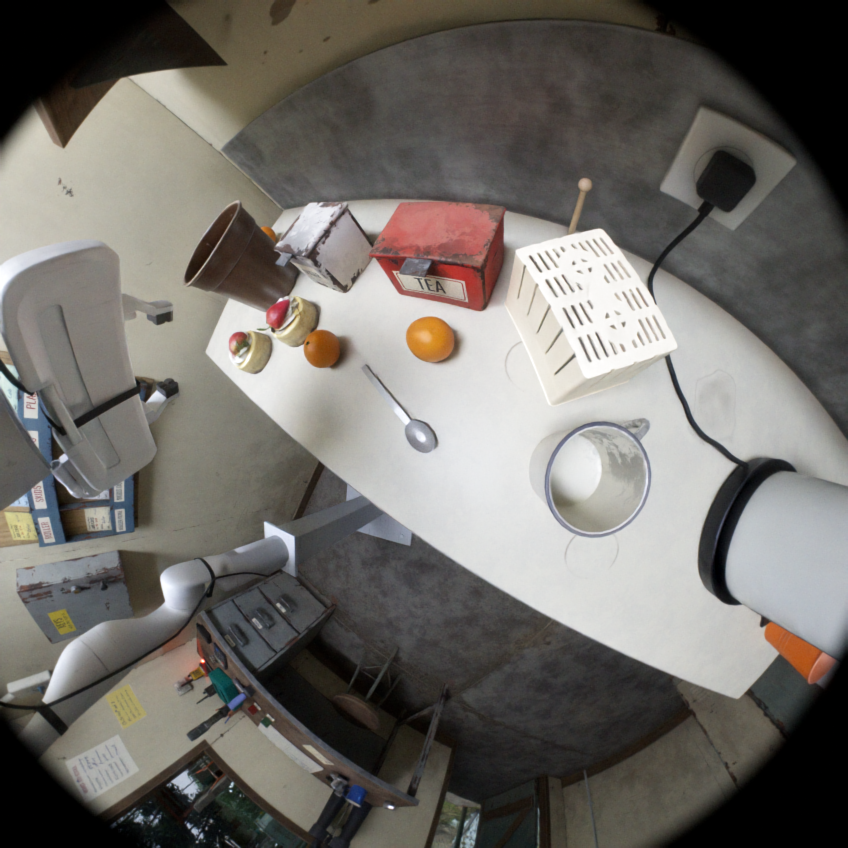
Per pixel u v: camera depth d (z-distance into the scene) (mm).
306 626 1029
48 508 199
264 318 377
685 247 109
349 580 1264
